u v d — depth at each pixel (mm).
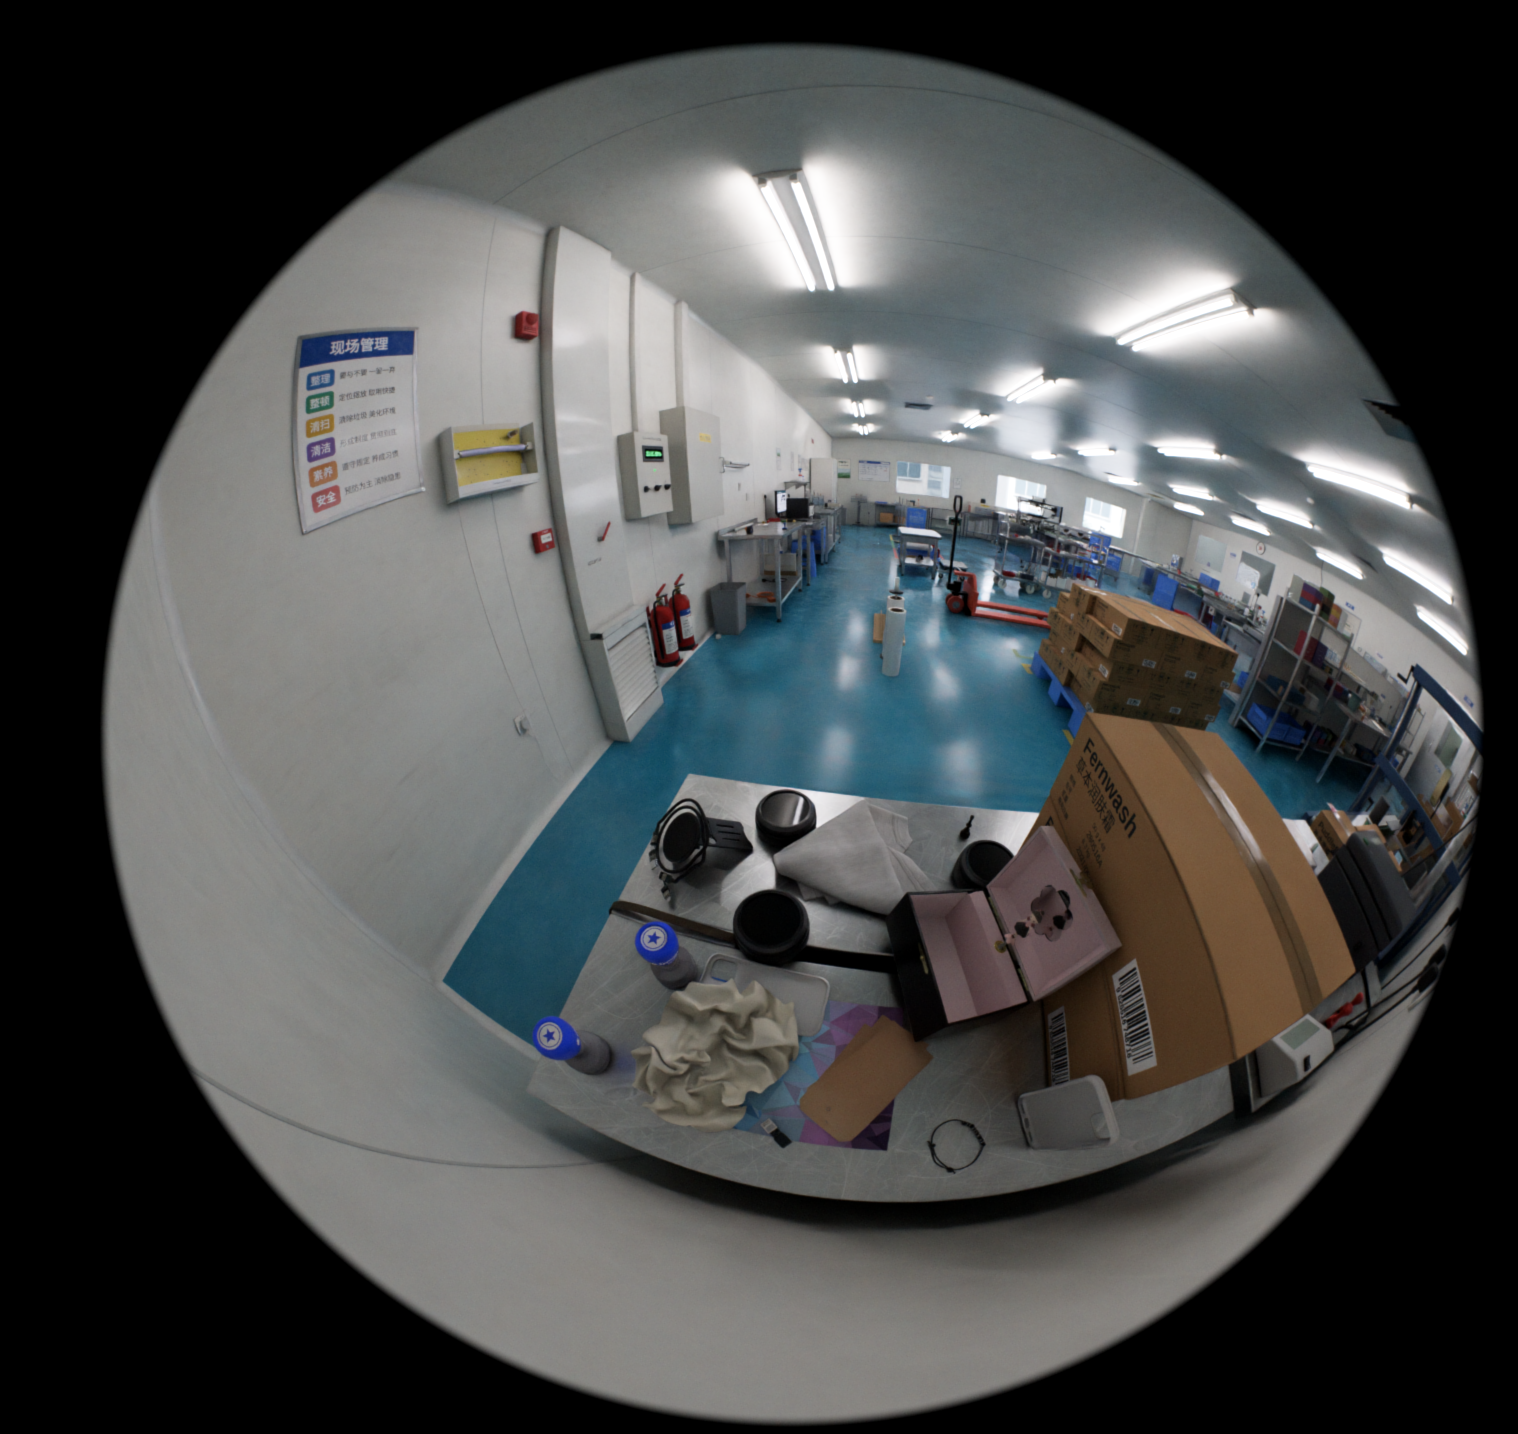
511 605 1234
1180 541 7791
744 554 3872
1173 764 291
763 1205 221
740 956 422
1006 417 4285
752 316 1861
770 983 392
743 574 3937
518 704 1358
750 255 1025
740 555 3759
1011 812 595
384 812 755
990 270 897
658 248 834
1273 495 1708
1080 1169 150
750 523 3625
